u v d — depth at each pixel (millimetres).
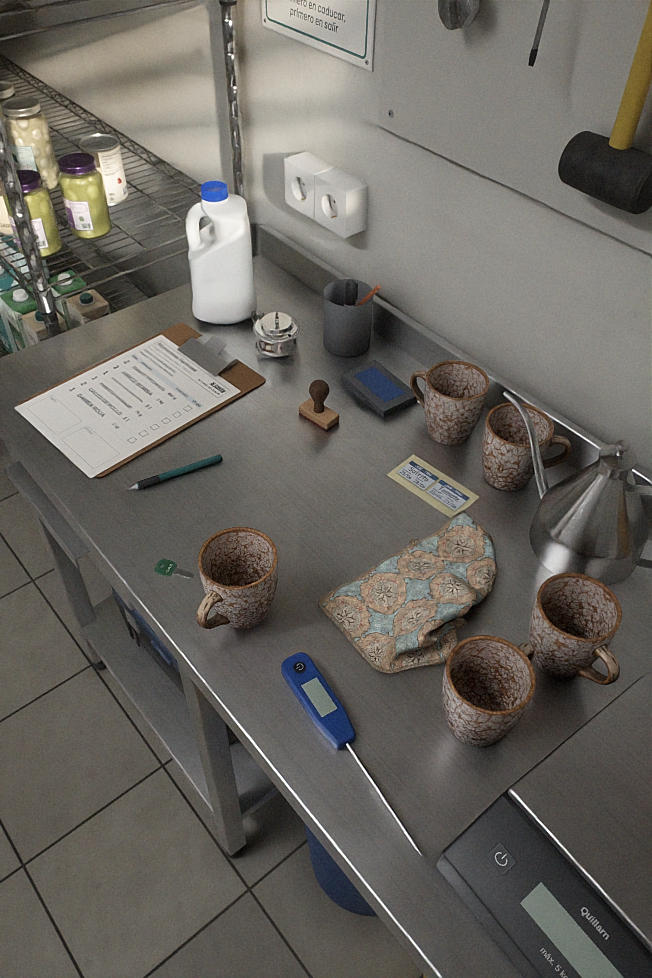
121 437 1141
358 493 1075
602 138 809
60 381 1234
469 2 855
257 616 895
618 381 1006
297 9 1144
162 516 1040
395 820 768
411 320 1261
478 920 707
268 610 912
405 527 1033
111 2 1550
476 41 915
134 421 1165
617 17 776
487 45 906
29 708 1814
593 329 998
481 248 1084
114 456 1113
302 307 1388
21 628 1965
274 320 1256
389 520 1041
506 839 705
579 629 900
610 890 657
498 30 886
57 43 1824
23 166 1496
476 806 779
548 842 695
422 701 858
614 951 642
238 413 1187
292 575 975
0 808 1654
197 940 1487
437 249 1153
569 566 958
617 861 673
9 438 1143
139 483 1068
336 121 1196
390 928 728
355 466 1111
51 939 1485
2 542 2158
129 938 1488
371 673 881
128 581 965
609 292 954
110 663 1674
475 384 1129
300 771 801
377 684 871
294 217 1401
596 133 851
